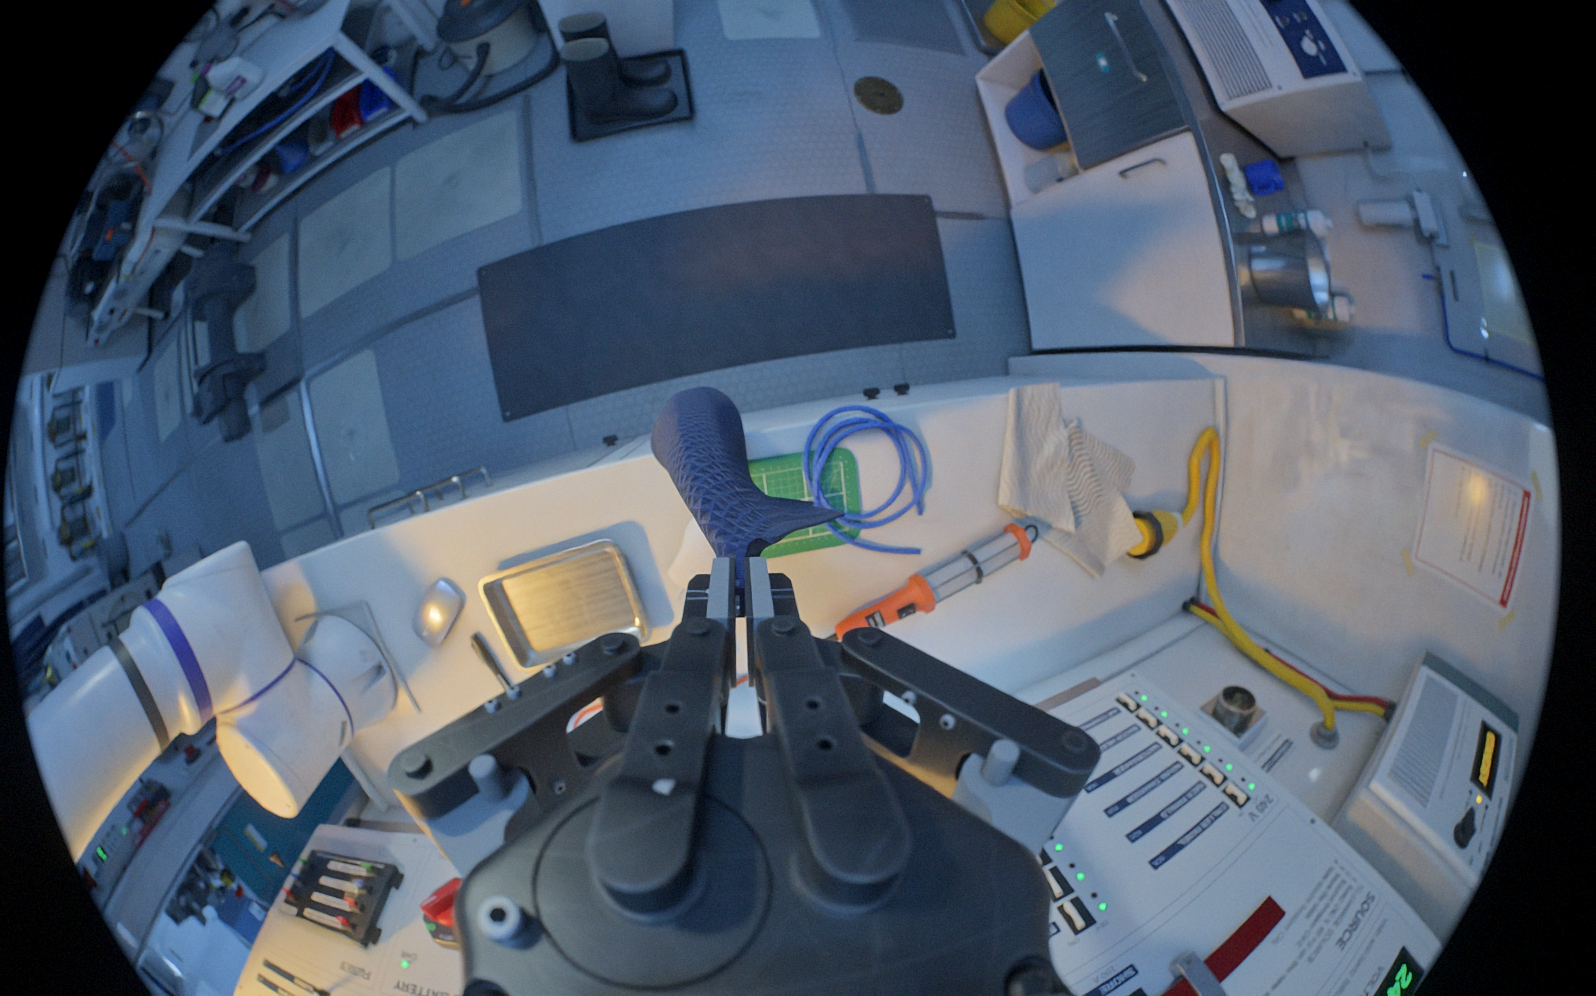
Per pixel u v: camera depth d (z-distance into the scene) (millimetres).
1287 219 443
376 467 1192
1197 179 534
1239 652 649
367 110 671
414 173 910
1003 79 1003
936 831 55
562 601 571
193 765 550
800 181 1178
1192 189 562
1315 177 384
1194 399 659
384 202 915
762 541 153
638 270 1190
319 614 497
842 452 577
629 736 64
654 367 1287
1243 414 631
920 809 59
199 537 1013
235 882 512
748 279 1253
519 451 1287
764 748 71
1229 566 738
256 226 731
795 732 67
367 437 1155
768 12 927
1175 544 749
